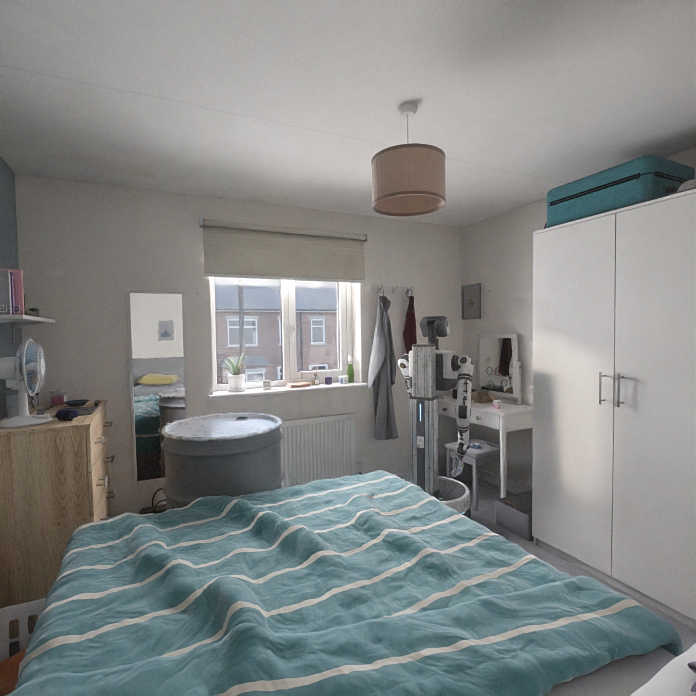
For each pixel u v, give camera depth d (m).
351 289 3.610
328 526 1.609
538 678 0.856
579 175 2.630
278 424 2.235
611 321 2.099
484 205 3.242
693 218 1.766
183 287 2.873
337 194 2.933
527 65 1.523
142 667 0.892
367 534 1.521
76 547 1.457
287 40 1.375
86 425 1.921
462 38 1.377
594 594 1.110
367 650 0.935
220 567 1.309
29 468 1.838
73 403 2.381
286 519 1.670
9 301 1.842
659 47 1.429
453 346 3.915
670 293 1.855
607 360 2.124
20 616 1.695
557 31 1.348
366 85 1.635
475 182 2.733
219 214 2.961
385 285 3.573
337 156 2.297
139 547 1.405
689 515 1.814
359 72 1.552
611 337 2.102
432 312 3.797
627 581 2.064
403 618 1.041
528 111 1.847
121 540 1.511
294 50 1.424
